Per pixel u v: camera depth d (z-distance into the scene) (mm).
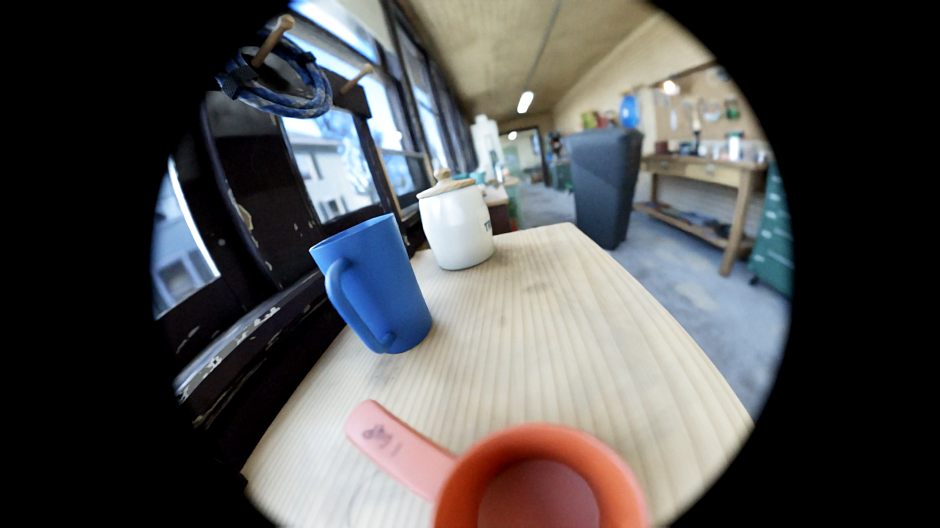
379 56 733
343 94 276
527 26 1349
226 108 143
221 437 100
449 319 257
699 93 930
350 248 155
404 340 214
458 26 1254
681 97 1156
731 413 62
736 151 635
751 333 556
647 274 1323
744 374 446
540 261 333
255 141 206
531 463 95
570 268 289
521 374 161
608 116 2657
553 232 437
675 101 1255
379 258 174
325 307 323
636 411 101
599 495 61
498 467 90
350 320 138
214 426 97
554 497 73
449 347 212
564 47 1777
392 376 190
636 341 149
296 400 172
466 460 71
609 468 55
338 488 91
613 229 1653
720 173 816
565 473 83
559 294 243
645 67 1413
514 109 4629
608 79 2203
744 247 821
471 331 227
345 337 272
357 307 182
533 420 123
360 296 175
